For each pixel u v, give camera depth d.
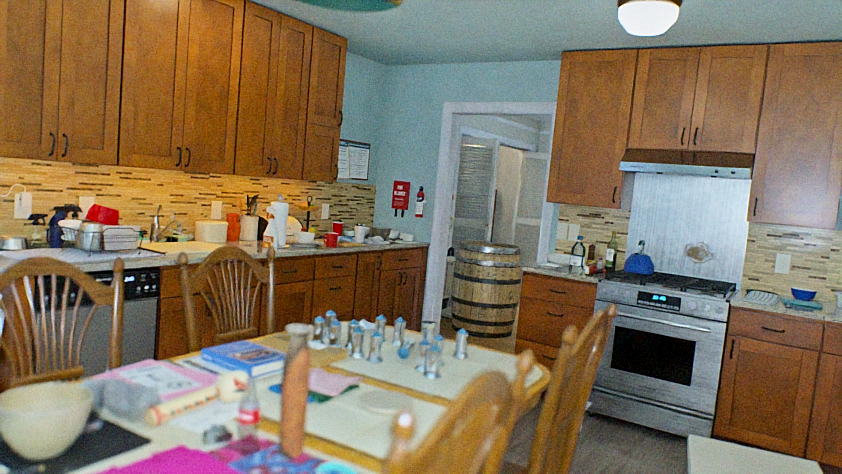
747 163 3.665
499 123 7.646
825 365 3.308
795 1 2.942
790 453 3.405
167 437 1.465
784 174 3.646
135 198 3.631
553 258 4.413
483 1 3.388
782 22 3.279
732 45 3.823
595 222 4.562
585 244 4.606
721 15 3.255
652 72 4.025
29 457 1.289
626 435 3.757
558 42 4.143
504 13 3.580
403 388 1.963
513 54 4.629
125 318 2.998
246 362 1.942
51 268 1.874
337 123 4.586
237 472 1.299
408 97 5.417
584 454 3.422
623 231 4.456
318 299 4.197
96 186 3.424
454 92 5.172
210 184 4.072
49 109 2.865
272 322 2.664
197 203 4.003
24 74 2.765
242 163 3.871
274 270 2.693
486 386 1.083
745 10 3.139
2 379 2.631
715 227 4.138
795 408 3.386
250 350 2.073
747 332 3.501
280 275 3.861
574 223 4.647
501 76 4.941
